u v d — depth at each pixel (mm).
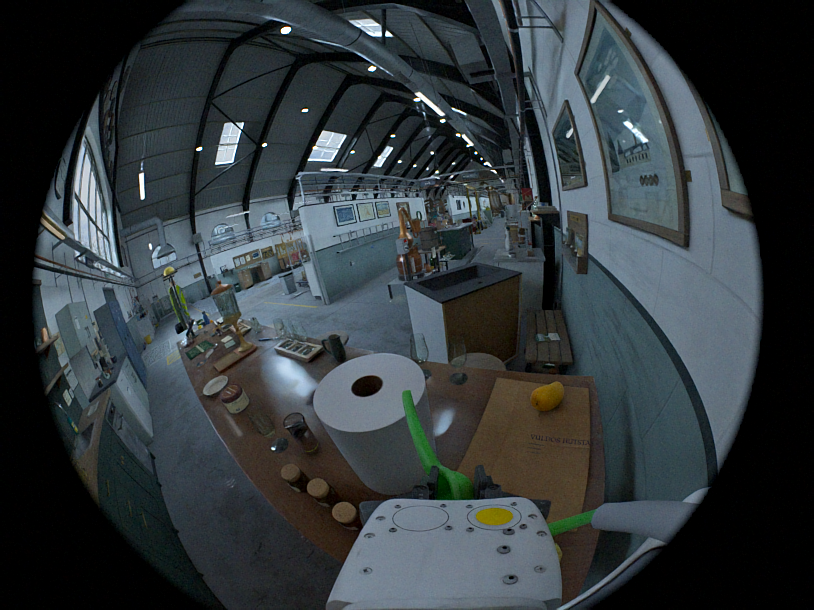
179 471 941
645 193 302
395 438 286
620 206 485
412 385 340
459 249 6111
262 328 1397
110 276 2551
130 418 956
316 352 944
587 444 316
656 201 258
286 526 778
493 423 479
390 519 81
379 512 90
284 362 941
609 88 234
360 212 5329
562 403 456
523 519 64
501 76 1197
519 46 481
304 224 4048
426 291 1627
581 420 382
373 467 306
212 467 1116
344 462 450
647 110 133
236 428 557
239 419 599
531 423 440
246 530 665
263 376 849
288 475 349
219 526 610
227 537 549
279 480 390
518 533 53
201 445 1324
